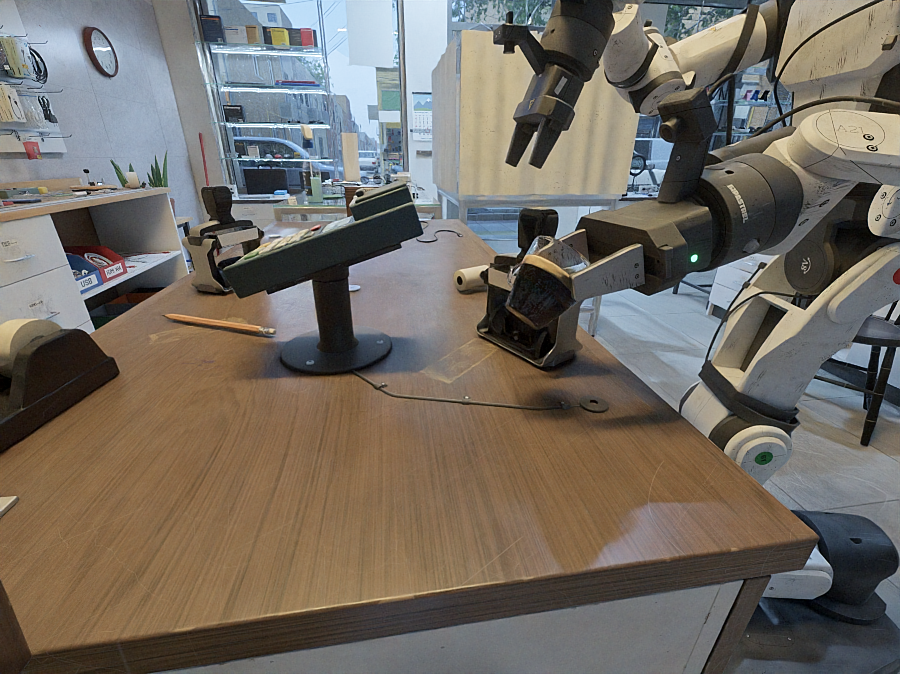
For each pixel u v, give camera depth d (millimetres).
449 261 849
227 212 642
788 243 395
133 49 3101
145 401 362
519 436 322
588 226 371
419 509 255
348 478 279
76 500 259
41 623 191
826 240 627
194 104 3724
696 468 291
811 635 859
